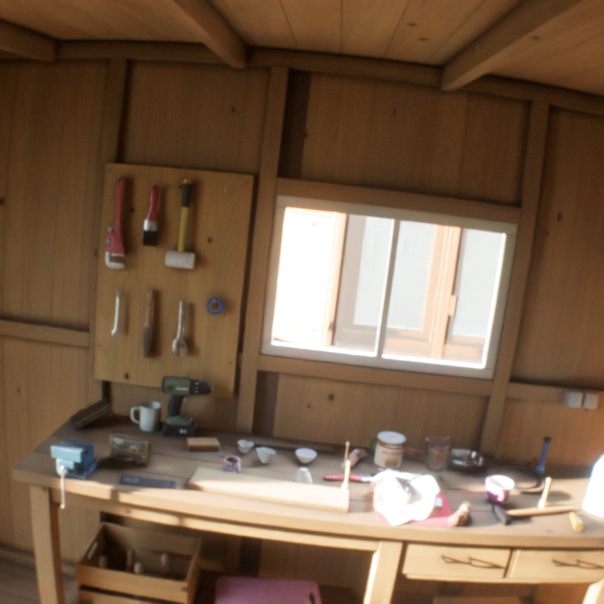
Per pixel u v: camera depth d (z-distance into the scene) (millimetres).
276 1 1404
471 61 1579
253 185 2218
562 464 2283
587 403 2192
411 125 2144
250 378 2305
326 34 1757
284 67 2096
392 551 1793
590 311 2221
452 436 2342
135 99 2185
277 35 1849
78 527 2524
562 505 1926
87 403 2410
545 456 2156
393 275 2216
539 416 2307
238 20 1666
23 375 2409
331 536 1806
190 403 2380
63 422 2434
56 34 1994
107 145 2181
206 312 2252
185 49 2103
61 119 2212
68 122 2214
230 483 1867
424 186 2180
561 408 2295
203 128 2191
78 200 2266
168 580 2007
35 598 2329
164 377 2202
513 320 2205
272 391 2351
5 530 2560
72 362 2384
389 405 2333
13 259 2324
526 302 2230
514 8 1171
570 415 2299
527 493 2006
